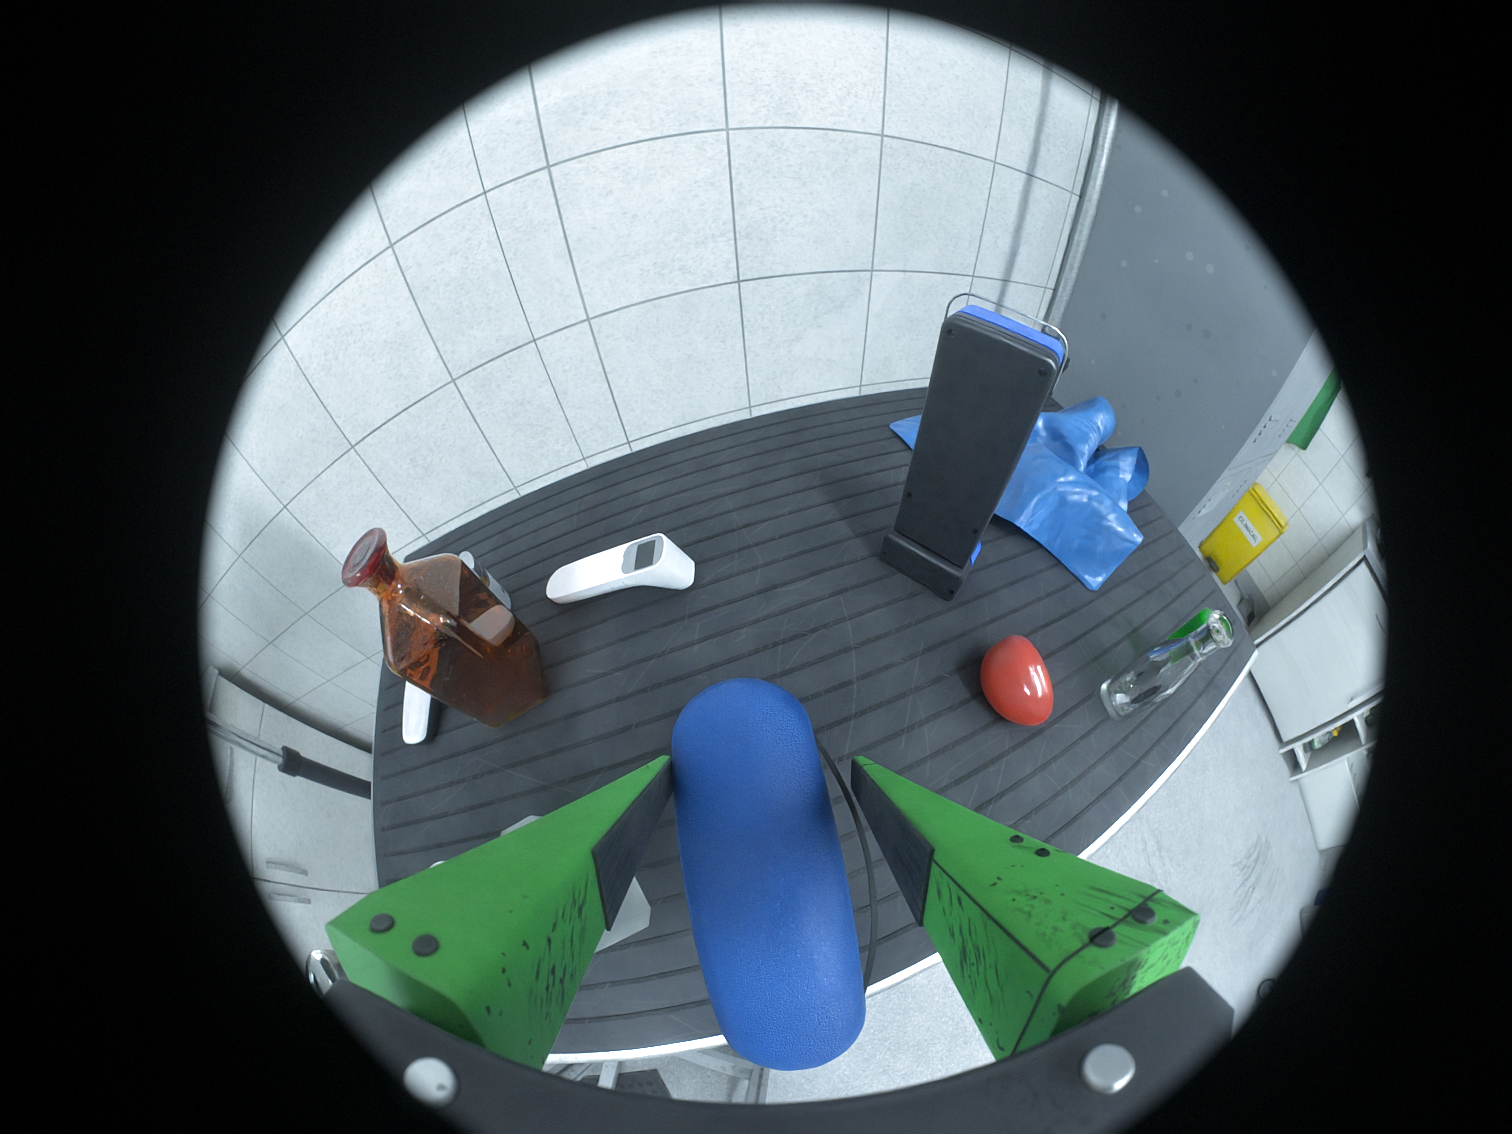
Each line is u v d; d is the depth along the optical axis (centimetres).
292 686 49.0
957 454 24.2
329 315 17.1
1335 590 60.1
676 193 28.8
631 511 40.6
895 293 48.3
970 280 48.3
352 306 18.7
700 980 20.3
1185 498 44.3
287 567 33.5
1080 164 28.6
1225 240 17.3
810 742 14.6
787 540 38.0
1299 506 89.5
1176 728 27.3
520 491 52.6
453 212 18.8
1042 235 41.4
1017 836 7.3
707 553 37.4
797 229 36.9
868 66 18.2
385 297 21.0
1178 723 27.5
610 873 7.7
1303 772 76.9
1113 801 24.9
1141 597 34.6
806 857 12.2
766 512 39.9
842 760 28.0
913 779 27.2
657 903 22.9
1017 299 52.7
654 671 31.6
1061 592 35.0
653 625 33.7
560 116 15.9
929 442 25.0
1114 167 24.5
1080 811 24.9
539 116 14.8
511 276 28.8
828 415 48.6
